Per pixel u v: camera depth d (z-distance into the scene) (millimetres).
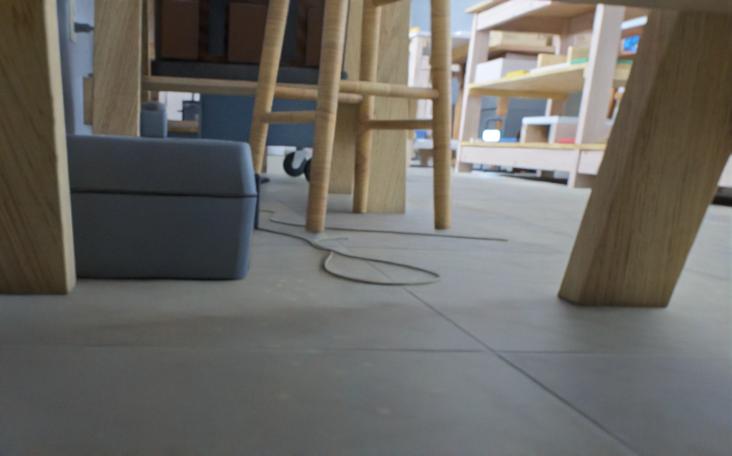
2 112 492
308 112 1035
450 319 544
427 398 371
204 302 564
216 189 622
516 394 383
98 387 366
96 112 1310
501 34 4207
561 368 433
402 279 699
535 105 8909
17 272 556
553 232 1169
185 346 444
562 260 869
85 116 1320
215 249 639
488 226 1216
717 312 612
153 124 735
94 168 605
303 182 2273
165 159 613
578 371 429
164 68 1391
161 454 292
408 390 382
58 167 516
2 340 439
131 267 636
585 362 448
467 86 3708
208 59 1404
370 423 335
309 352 443
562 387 398
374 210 1370
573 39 3687
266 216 1217
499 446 315
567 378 415
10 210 529
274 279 670
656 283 608
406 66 1367
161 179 614
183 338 461
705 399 389
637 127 537
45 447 294
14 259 550
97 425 318
